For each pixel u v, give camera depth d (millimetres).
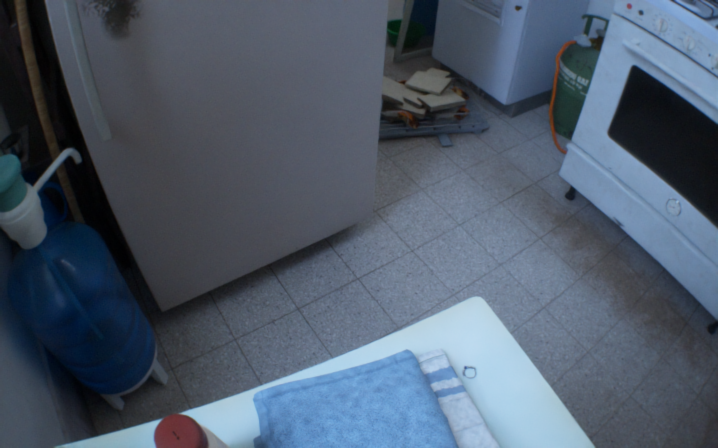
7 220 636
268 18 854
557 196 1743
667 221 1294
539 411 407
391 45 2553
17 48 785
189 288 1197
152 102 817
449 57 2180
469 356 453
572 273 1479
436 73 2079
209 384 1156
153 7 698
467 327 477
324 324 1319
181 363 1191
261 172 1102
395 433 356
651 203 1325
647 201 1337
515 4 1705
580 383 1190
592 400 1149
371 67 1093
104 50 689
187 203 1023
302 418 369
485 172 1817
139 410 1070
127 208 926
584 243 1576
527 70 1934
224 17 797
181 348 1224
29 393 719
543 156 1915
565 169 1614
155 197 957
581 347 1277
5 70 1132
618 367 1221
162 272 1102
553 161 1896
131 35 705
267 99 980
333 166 1237
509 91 1957
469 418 387
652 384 1169
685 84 1017
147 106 815
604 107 1358
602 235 1606
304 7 883
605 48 1260
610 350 1265
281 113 1027
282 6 853
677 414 1084
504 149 1929
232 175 1054
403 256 1508
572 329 1323
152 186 935
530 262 1508
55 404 827
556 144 1915
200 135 934
